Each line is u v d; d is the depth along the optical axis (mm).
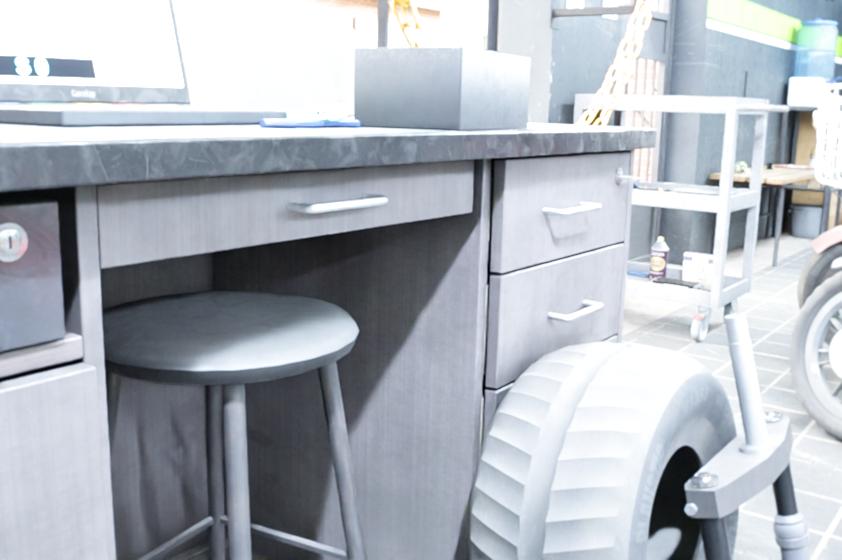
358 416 1270
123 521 1347
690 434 1123
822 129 2060
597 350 1130
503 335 1135
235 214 780
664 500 1333
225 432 895
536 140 1075
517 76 1073
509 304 1136
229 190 771
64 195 649
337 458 1076
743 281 3005
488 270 1550
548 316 1227
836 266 2045
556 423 1025
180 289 1377
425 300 1164
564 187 1215
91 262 658
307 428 1340
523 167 1117
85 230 650
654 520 1333
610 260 1374
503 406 1097
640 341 2859
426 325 1169
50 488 632
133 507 1359
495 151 1003
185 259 1377
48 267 624
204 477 1471
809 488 1759
